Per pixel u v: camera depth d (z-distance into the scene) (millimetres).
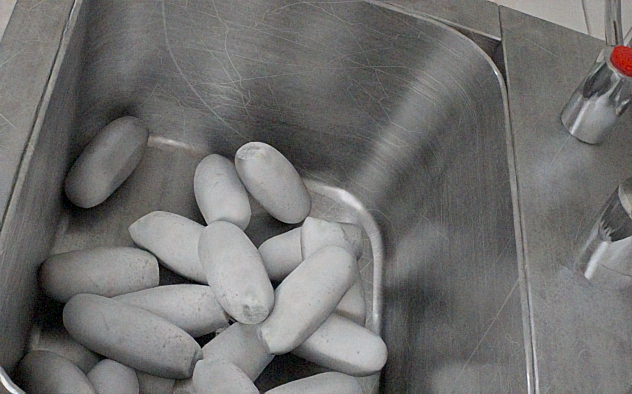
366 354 655
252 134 770
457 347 626
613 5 691
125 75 733
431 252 704
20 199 521
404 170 766
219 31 720
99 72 715
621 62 649
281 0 706
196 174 736
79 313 605
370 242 778
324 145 776
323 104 755
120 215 720
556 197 642
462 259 660
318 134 770
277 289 654
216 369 604
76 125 708
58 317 654
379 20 715
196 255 685
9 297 539
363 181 787
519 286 587
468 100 721
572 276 603
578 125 679
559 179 653
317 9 710
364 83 744
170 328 614
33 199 567
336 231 694
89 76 705
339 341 660
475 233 657
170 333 611
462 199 690
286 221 751
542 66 723
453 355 627
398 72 739
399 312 715
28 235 571
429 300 681
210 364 607
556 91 710
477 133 704
